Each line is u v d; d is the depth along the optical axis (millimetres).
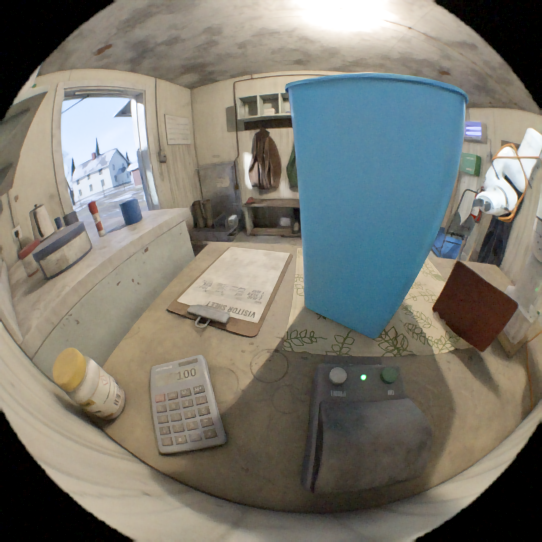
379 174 167
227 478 126
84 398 120
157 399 196
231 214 2763
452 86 60
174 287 449
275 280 457
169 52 743
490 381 147
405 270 200
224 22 521
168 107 1524
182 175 2133
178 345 302
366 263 233
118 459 80
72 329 205
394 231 187
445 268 473
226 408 212
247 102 1840
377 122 137
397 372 185
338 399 170
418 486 67
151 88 1155
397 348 274
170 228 501
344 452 96
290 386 242
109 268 305
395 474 69
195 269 520
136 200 468
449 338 256
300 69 1472
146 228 425
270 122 1955
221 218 2578
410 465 70
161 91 1308
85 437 70
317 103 160
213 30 602
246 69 1442
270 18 526
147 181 1667
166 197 1916
